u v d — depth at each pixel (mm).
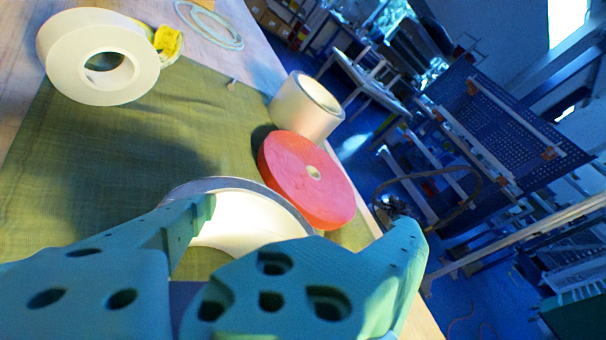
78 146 177
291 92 357
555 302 3219
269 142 304
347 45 5589
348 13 4922
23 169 148
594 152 4693
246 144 302
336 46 5502
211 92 329
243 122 330
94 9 169
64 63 169
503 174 2528
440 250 2916
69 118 186
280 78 534
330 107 427
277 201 165
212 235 178
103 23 166
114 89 205
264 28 4196
